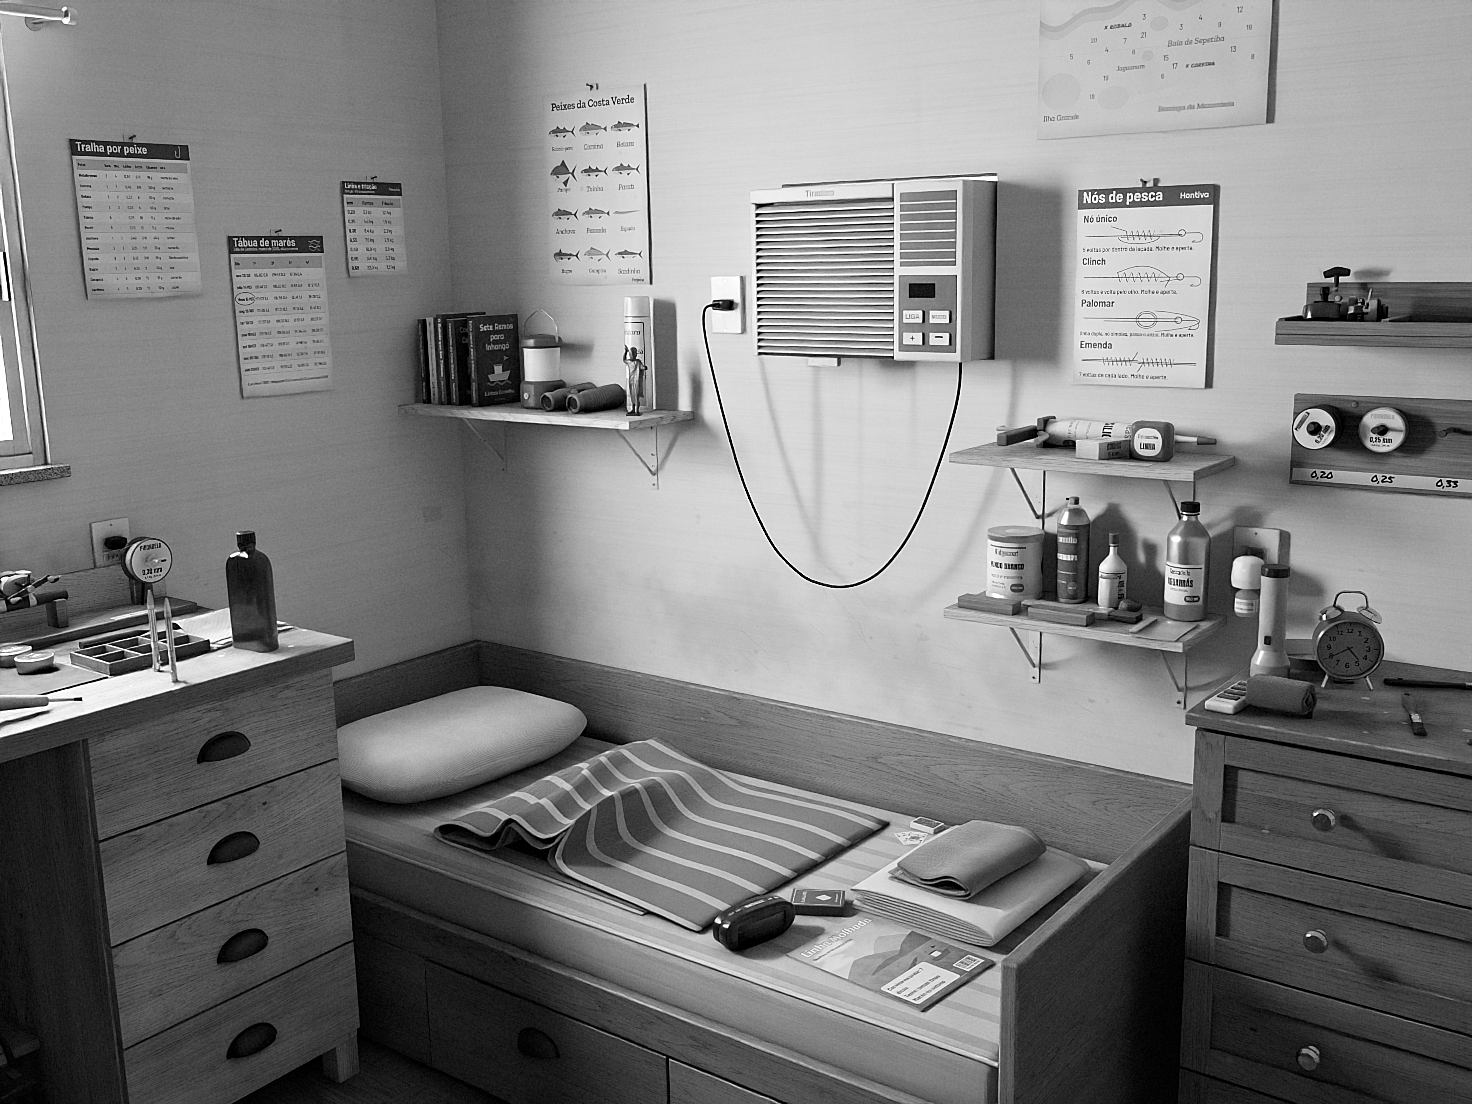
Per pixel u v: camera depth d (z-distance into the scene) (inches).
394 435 134.89
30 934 97.97
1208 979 85.55
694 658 128.28
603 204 125.19
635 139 121.90
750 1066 89.56
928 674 113.88
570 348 130.81
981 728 111.83
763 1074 89.02
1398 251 88.31
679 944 94.22
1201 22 92.69
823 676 120.08
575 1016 98.60
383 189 130.64
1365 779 78.07
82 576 110.70
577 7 123.53
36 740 84.73
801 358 115.94
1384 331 83.40
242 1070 100.85
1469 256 86.04
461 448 141.79
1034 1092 80.09
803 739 121.10
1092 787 105.77
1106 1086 89.43
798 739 121.41
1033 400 104.48
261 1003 101.56
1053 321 102.52
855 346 107.25
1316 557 94.40
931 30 104.29
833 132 110.60
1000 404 106.11
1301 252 91.70
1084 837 106.87
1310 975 81.79
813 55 110.49
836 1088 85.67
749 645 124.26
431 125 134.63
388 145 130.88
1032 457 97.39
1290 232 91.89
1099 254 99.39
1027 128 101.21
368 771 116.52
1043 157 100.87
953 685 112.67
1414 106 86.42
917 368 109.75
